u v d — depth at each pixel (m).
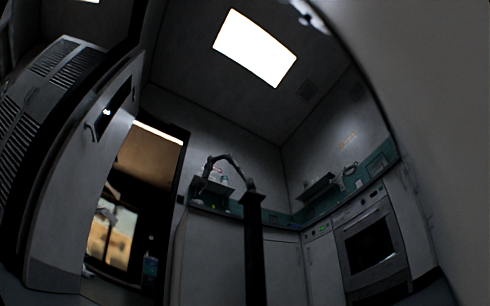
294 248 1.500
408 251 0.631
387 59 0.192
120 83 1.083
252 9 1.722
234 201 2.131
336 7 0.230
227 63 2.245
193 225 1.084
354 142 1.910
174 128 2.147
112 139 1.239
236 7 1.695
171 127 2.131
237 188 2.283
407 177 0.798
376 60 0.255
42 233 0.268
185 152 2.062
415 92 0.151
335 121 2.309
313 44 2.033
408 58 0.117
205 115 2.675
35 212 0.239
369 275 0.843
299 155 2.890
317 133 2.616
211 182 1.857
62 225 0.487
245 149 2.821
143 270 2.778
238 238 1.236
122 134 1.489
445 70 0.052
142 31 1.295
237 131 2.952
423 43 0.068
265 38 1.995
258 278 0.858
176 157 3.584
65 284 0.393
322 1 0.268
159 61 2.082
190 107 2.561
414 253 0.580
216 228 1.177
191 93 2.540
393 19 0.095
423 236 0.557
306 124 2.932
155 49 1.939
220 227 1.200
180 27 1.793
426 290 0.364
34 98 0.409
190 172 1.972
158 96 2.258
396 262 0.687
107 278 2.346
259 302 0.771
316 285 1.232
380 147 1.524
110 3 1.216
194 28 1.836
